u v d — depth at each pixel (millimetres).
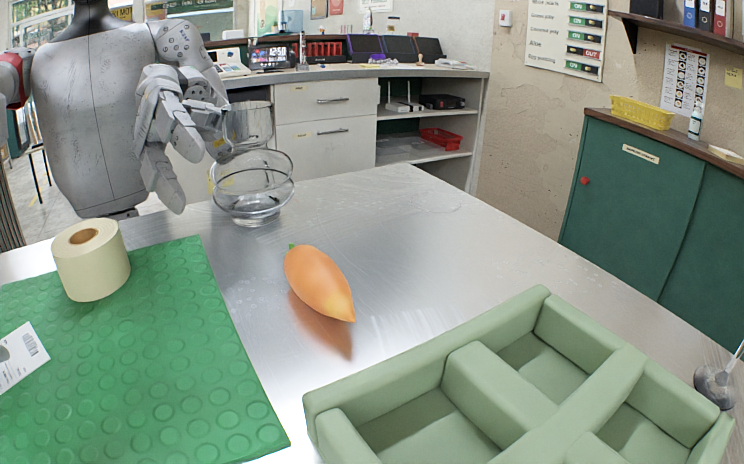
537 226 2026
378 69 1692
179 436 196
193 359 257
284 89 1533
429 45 2219
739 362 232
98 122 444
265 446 200
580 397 189
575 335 253
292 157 1689
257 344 283
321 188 557
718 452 128
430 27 2345
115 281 316
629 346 221
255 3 5366
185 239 410
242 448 197
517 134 1999
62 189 458
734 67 884
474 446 204
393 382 212
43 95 380
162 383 232
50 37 391
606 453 152
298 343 287
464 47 2149
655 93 1248
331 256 399
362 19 2988
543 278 371
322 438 182
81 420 187
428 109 2100
